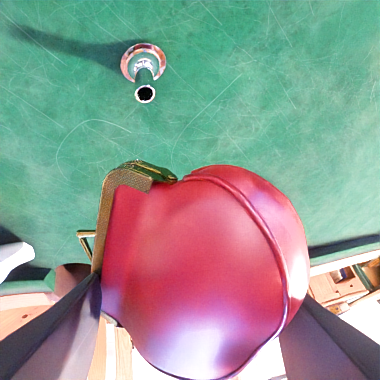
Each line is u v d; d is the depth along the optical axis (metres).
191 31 0.190
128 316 0.082
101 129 0.244
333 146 0.332
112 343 1.915
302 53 0.220
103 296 0.090
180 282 0.059
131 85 0.218
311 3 0.186
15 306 0.414
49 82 0.192
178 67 0.215
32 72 0.182
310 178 0.374
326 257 0.563
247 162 0.321
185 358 0.068
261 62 0.224
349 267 2.585
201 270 0.057
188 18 0.181
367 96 0.274
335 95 0.265
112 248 0.078
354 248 0.595
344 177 0.395
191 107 0.249
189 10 0.176
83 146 0.253
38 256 0.383
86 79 0.201
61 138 0.238
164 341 0.068
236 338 0.060
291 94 0.257
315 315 0.060
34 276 0.382
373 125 0.316
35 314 1.156
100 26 0.170
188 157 0.296
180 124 0.261
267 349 2.127
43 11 0.156
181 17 0.179
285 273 0.052
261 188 0.057
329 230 0.539
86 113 0.227
